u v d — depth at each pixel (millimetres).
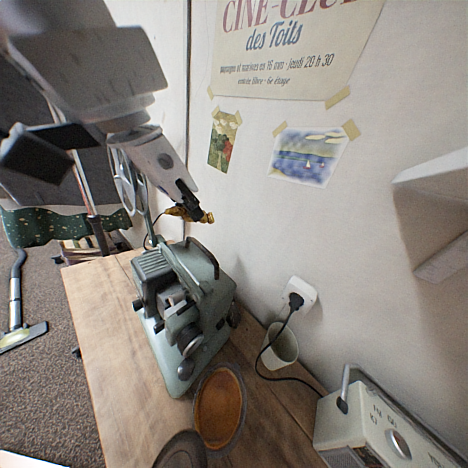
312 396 353
